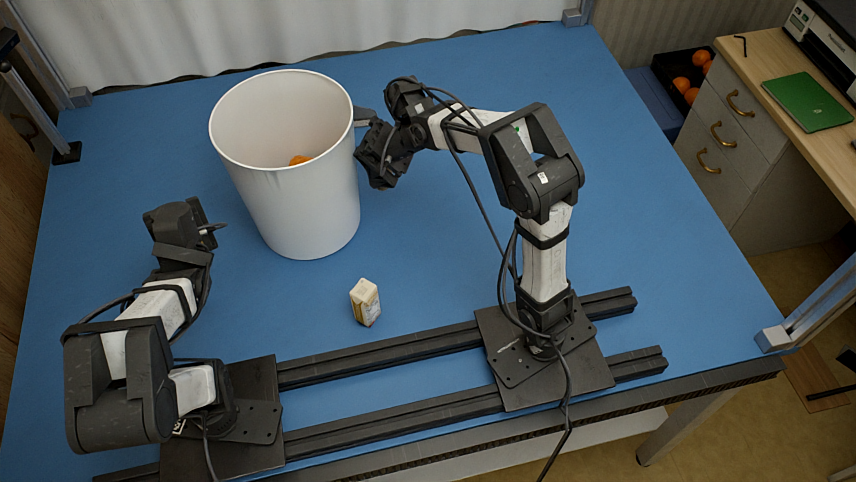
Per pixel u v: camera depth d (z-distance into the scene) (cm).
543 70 155.3
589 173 134.7
